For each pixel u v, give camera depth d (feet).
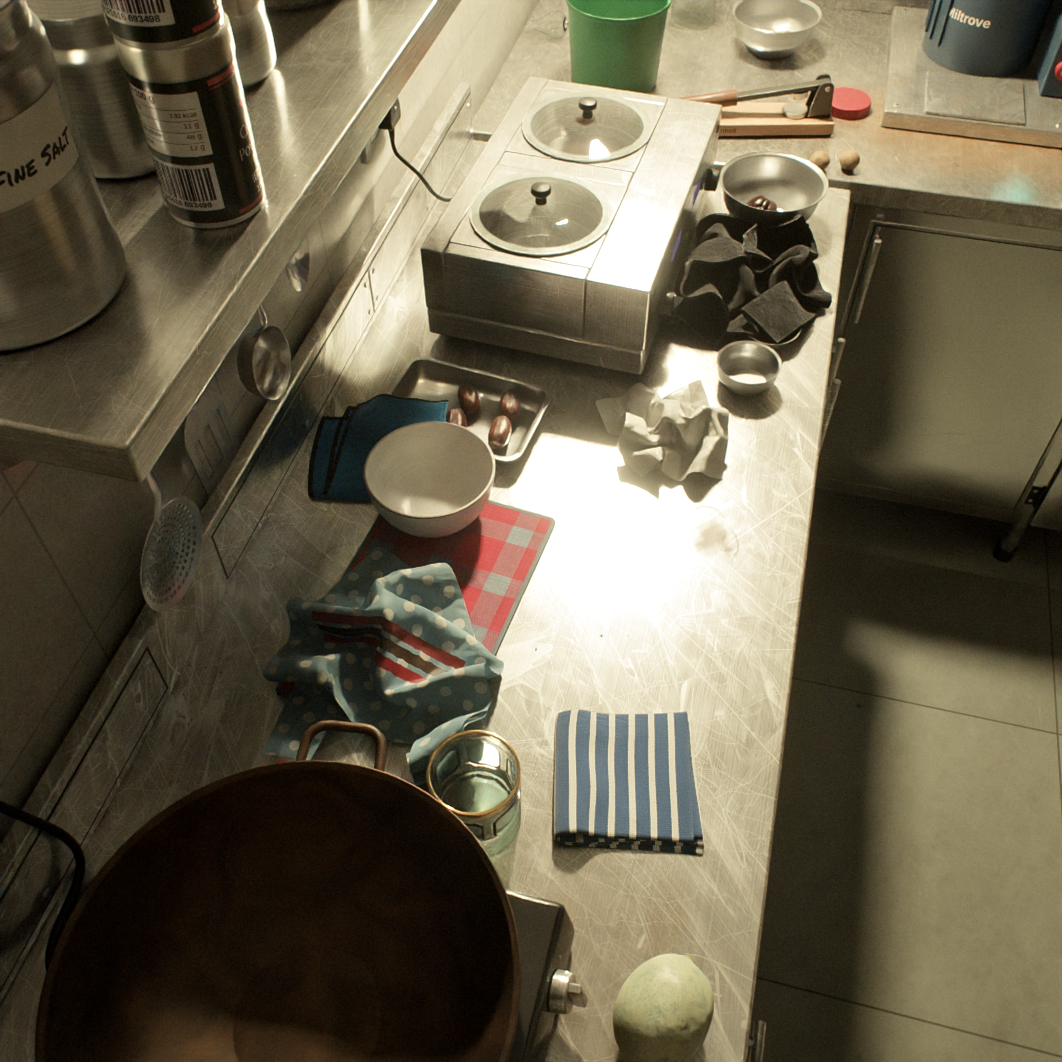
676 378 4.616
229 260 2.040
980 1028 5.620
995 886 6.104
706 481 4.230
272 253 2.098
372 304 4.811
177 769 3.451
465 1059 2.553
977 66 6.018
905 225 5.736
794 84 5.746
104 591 3.321
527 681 3.649
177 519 3.443
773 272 4.839
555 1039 2.919
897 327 6.235
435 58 5.355
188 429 3.404
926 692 6.924
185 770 3.448
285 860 2.917
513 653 3.722
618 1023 2.792
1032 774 6.547
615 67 5.936
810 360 4.681
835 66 6.349
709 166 5.171
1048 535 7.752
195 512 3.504
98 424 1.758
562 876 3.211
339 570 3.964
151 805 3.372
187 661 3.709
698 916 3.130
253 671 3.686
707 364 4.672
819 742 6.702
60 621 3.121
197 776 3.434
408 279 5.079
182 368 1.850
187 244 2.074
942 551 7.668
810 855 6.233
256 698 3.617
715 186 5.116
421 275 5.098
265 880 2.903
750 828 3.302
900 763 6.603
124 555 3.395
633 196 4.639
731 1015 2.954
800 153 5.746
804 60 6.399
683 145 4.898
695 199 4.921
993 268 5.795
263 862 2.906
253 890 2.891
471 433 4.073
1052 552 7.651
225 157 2.005
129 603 3.481
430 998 2.724
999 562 7.599
